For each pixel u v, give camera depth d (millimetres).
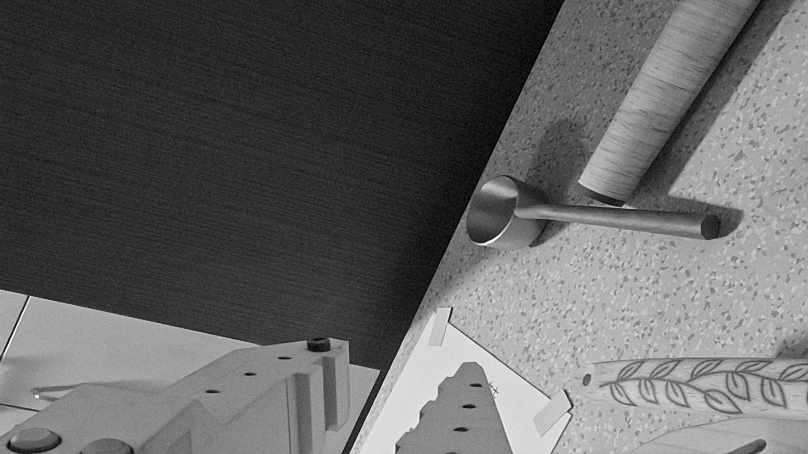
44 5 680
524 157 738
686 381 495
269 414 225
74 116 699
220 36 717
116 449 178
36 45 684
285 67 734
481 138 788
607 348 625
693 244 601
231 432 210
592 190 630
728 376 482
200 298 750
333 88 747
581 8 742
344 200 766
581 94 714
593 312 642
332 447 2408
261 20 722
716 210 596
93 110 702
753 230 573
